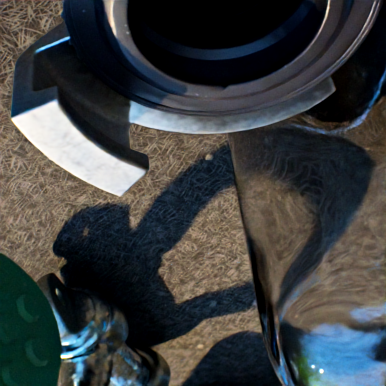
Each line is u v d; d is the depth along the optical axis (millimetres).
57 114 92
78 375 195
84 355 200
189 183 190
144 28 102
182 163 185
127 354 219
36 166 180
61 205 191
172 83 100
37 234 199
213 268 218
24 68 97
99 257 209
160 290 223
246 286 227
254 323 243
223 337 247
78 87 104
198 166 186
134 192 191
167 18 104
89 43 97
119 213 196
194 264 216
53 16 149
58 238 201
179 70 104
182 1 105
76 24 95
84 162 99
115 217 197
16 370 73
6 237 198
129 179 102
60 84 103
